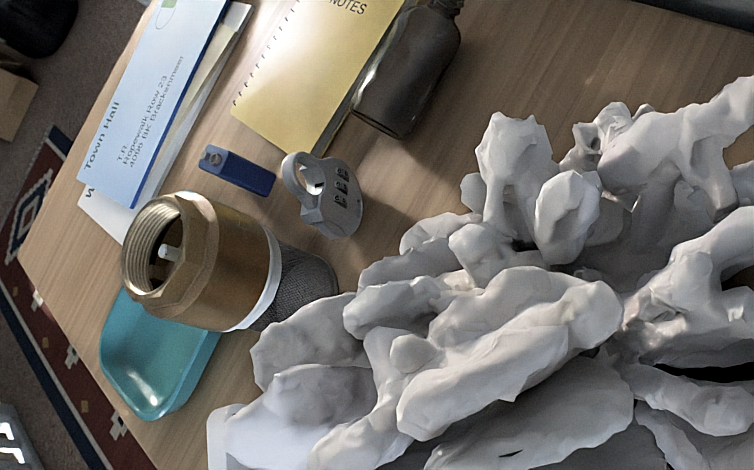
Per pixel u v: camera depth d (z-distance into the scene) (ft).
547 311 0.602
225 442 0.756
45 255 2.056
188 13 1.895
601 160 0.733
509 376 0.523
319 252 1.374
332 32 1.495
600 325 0.558
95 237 1.902
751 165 0.671
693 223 0.737
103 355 1.600
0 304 7.811
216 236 1.057
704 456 0.581
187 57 1.821
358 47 1.431
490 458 0.501
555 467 0.672
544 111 1.167
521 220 0.786
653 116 0.668
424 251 0.853
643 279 0.741
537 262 0.749
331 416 0.775
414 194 1.278
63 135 8.066
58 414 6.388
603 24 1.147
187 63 1.811
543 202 0.684
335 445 0.583
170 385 1.497
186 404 1.473
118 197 1.815
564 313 0.586
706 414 0.521
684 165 0.653
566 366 0.663
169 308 1.069
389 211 1.301
